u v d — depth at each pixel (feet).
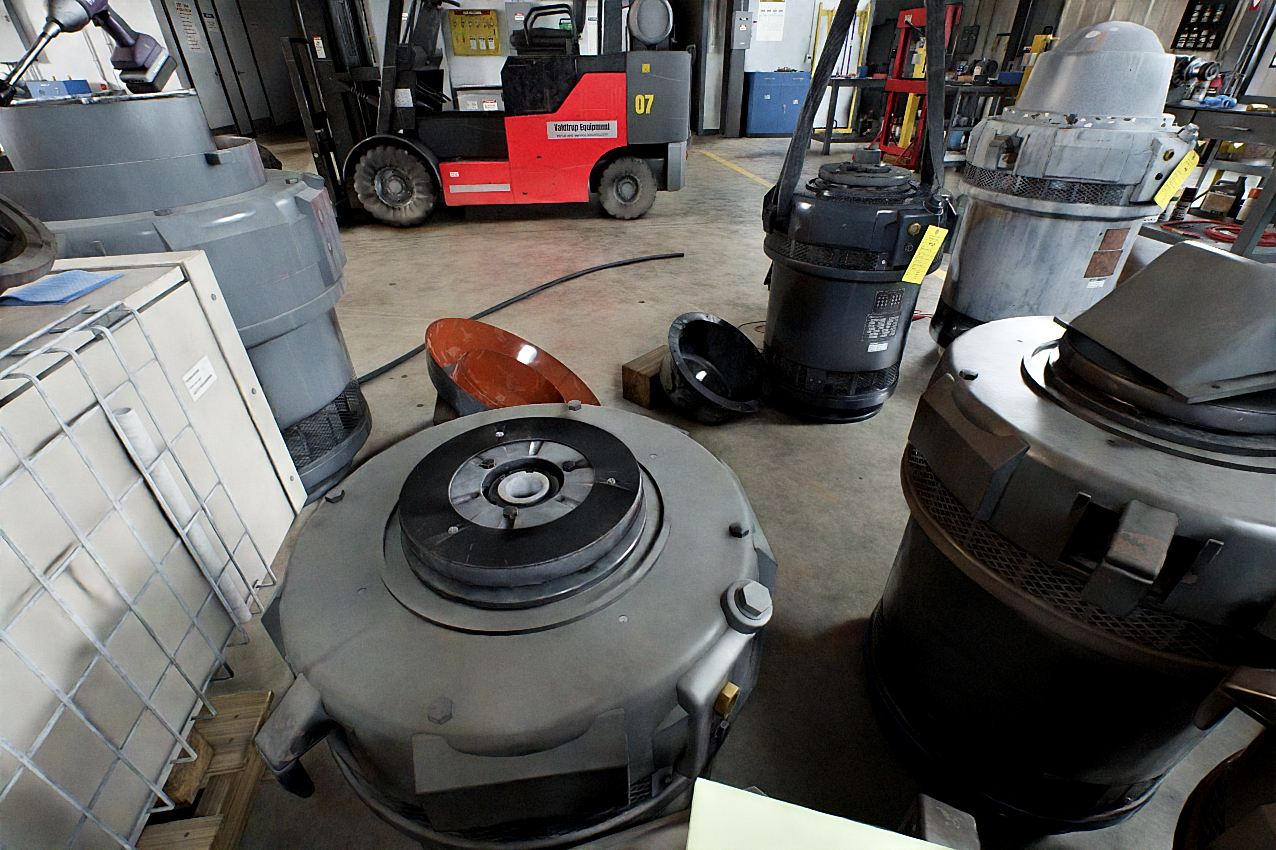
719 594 1.848
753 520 2.257
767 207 5.512
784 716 3.551
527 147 13.292
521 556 1.759
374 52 26.291
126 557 2.475
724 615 1.785
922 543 2.828
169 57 4.379
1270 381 1.856
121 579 2.433
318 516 2.169
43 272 2.180
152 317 2.792
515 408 2.837
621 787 1.580
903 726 3.114
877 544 4.811
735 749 3.381
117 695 2.340
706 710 1.649
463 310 9.343
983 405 2.220
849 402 6.130
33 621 2.001
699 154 24.647
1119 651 1.986
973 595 2.495
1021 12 30.123
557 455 2.225
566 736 1.501
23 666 1.943
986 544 2.374
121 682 2.370
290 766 1.575
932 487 2.515
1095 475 1.861
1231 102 9.551
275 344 4.347
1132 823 3.005
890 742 3.389
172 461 2.842
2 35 23.154
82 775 2.126
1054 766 2.547
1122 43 5.355
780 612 4.226
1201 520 1.699
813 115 5.161
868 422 6.424
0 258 2.328
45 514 2.097
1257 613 1.737
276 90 35.575
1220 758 3.279
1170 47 23.926
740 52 27.766
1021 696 2.463
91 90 25.112
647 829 1.330
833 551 4.746
